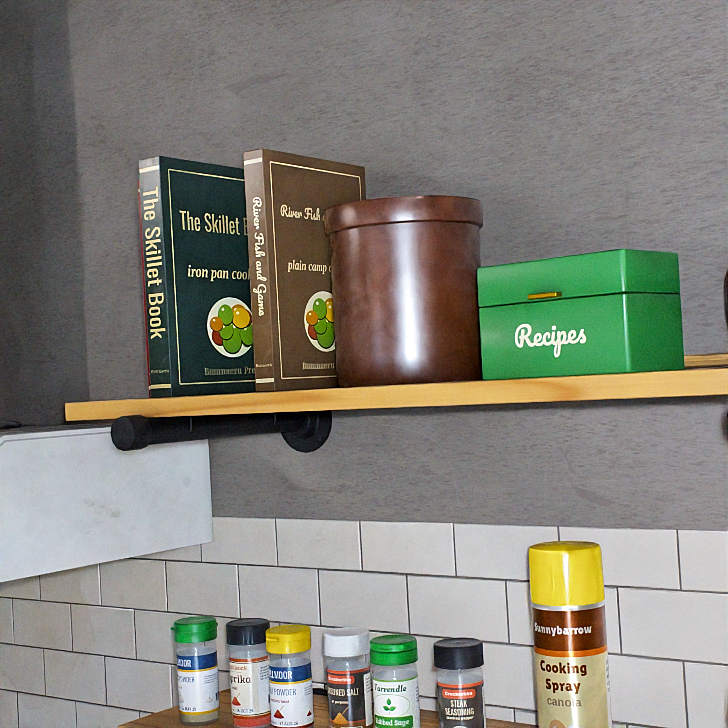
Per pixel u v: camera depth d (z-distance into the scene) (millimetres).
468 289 1155
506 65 1279
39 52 1720
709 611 1159
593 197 1223
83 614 1687
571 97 1236
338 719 1225
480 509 1309
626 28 1199
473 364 1155
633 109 1197
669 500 1183
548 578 1085
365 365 1143
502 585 1292
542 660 1093
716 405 1153
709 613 1159
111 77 1635
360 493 1403
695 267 1163
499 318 1049
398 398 1059
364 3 1386
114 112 1633
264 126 1478
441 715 1155
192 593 1563
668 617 1184
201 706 1332
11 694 1783
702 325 1160
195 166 1334
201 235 1336
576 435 1240
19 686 1771
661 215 1182
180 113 1561
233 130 1508
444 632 1336
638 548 1200
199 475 1522
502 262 1286
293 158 1267
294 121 1450
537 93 1258
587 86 1225
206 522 1527
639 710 1204
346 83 1403
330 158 1419
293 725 1252
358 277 1146
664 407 1184
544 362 1019
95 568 1670
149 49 1591
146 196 1305
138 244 1611
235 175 1384
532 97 1262
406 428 1363
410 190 1354
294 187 1266
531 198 1265
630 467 1206
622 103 1203
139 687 1624
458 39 1313
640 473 1200
